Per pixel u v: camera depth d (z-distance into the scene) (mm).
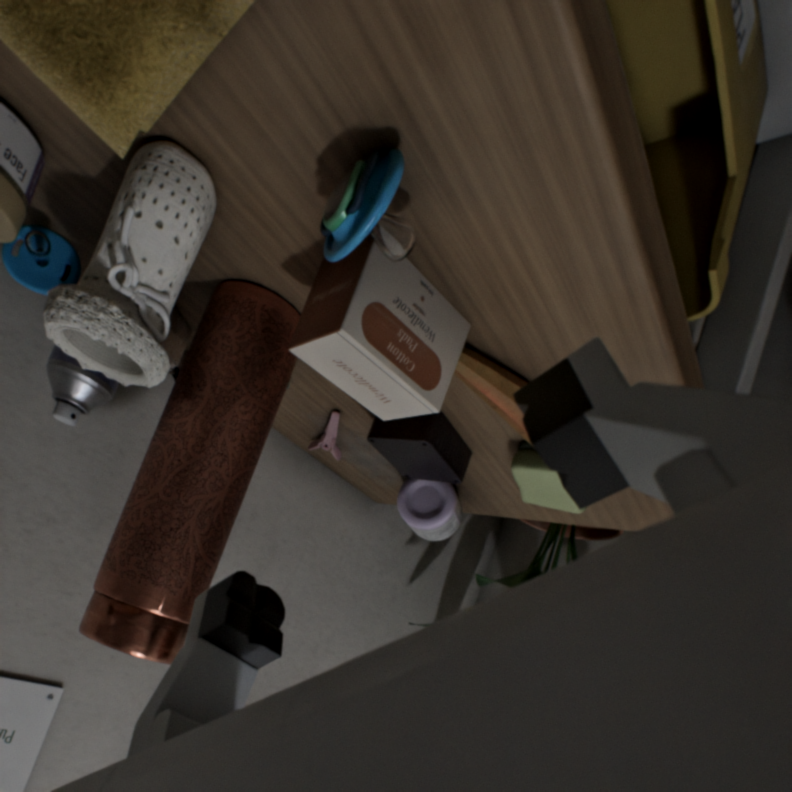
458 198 255
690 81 508
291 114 245
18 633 500
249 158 276
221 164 287
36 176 322
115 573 360
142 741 118
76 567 526
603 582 54
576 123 206
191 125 270
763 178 530
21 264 398
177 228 293
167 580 360
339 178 269
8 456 470
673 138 556
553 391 86
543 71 194
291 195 290
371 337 296
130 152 302
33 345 467
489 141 224
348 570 791
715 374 504
